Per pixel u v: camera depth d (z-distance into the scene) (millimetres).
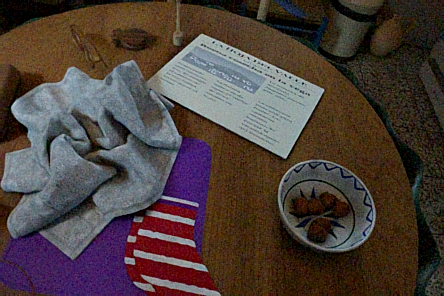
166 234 441
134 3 763
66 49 644
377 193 522
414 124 1711
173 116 570
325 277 435
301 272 436
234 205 484
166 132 511
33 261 403
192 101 588
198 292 402
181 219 456
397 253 465
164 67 632
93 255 417
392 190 529
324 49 1941
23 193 456
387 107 1763
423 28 2061
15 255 404
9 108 516
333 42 1870
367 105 642
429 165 1555
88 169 424
